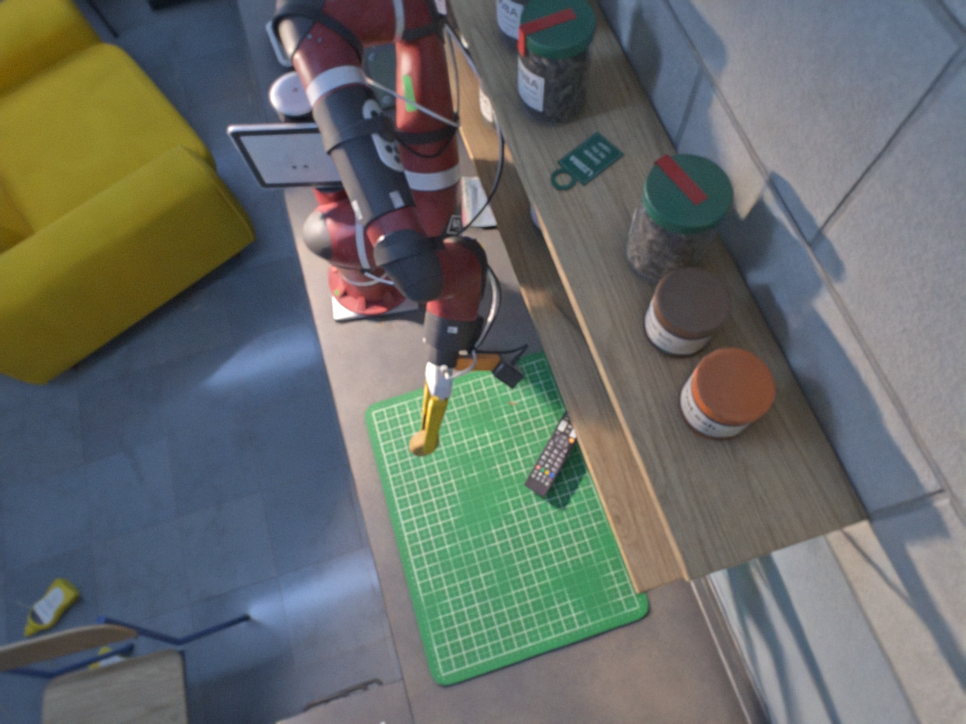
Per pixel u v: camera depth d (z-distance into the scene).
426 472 1.450
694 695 1.273
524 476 1.437
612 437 1.035
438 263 0.949
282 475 2.382
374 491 1.443
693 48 0.754
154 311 2.648
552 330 1.106
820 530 0.684
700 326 0.691
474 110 1.282
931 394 0.552
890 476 0.639
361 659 2.150
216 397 2.503
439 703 1.287
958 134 0.452
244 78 3.074
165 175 2.215
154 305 2.475
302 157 1.163
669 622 1.322
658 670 1.291
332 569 2.256
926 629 0.658
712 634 1.309
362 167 0.925
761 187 0.705
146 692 1.723
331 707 1.436
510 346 1.553
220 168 2.891
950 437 0.546
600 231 0.825
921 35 0.457
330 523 2.313
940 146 0.469
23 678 2.173
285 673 2.144
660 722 1.259
